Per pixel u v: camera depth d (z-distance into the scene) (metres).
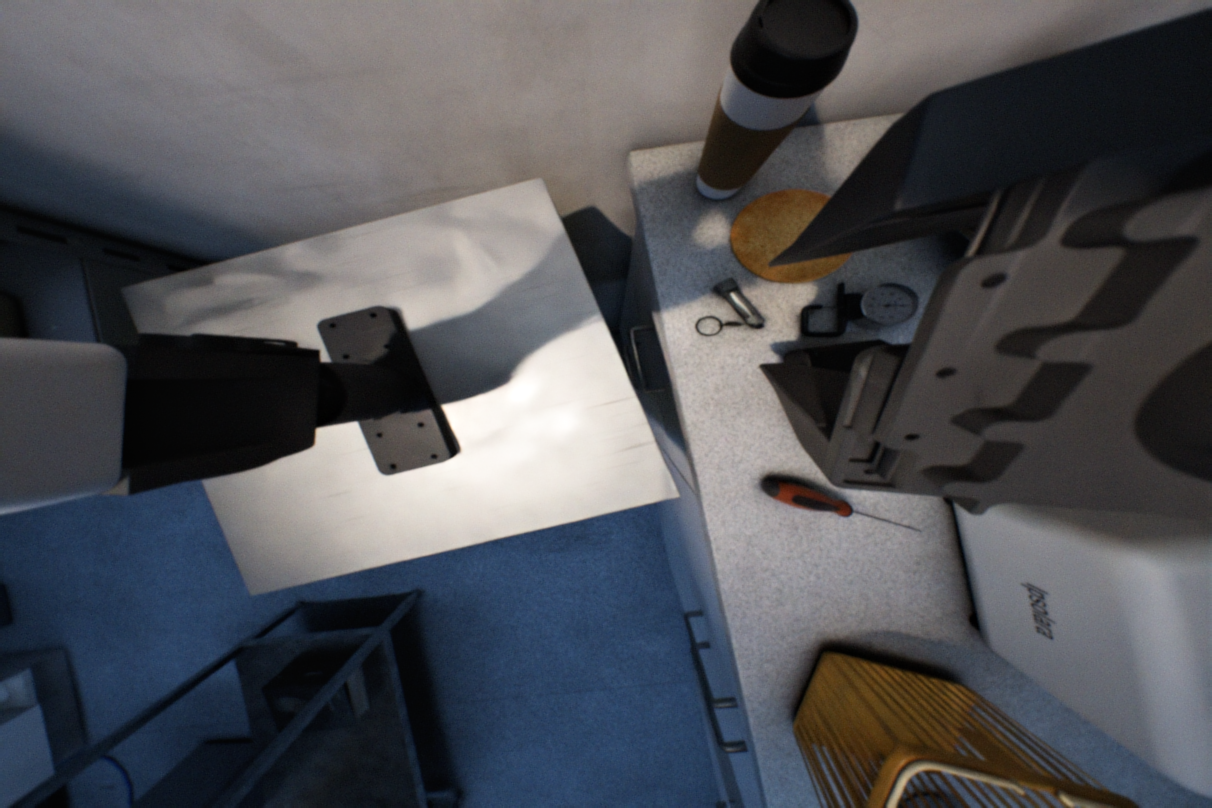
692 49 0.172
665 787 1.152
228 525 0.232
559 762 1.162
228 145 0.197
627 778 1.156
